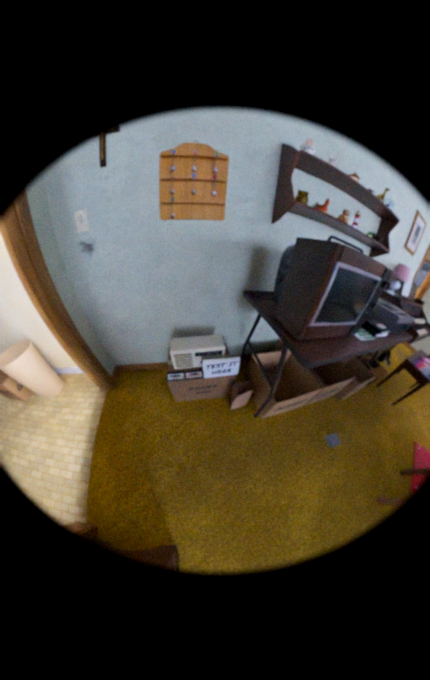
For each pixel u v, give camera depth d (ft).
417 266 2.780
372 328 1.738
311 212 1.504
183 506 1.469
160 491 1.635
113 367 3.438
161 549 0.736
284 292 1.551
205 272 2.416
